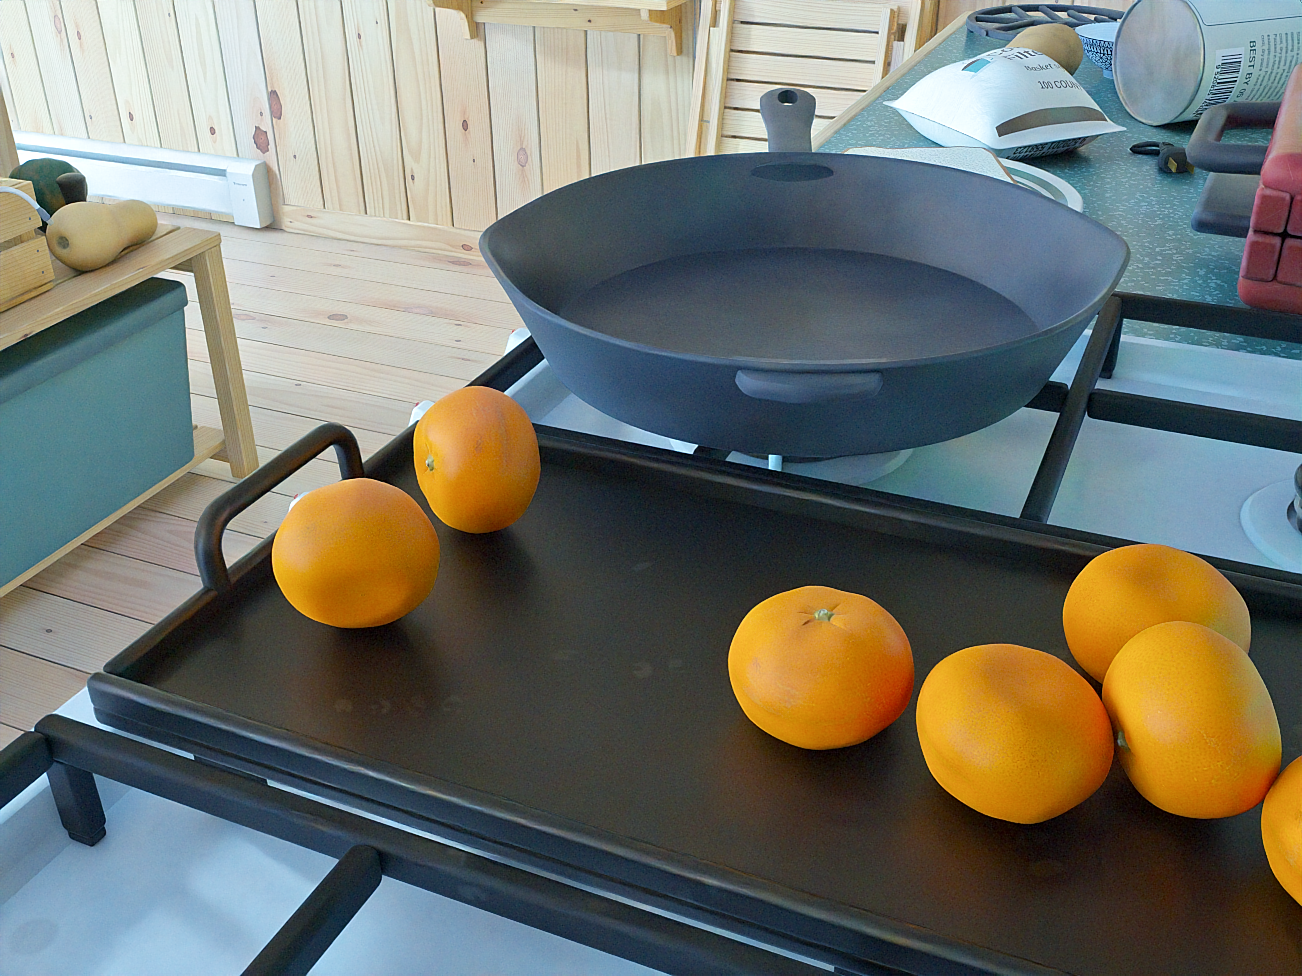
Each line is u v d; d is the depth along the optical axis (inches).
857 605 15.38
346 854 13.88
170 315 87.11
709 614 17.74
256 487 18.16
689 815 14.51
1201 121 32.02
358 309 124.53
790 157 28.60
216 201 143.16
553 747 15.50
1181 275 31.29
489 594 18.21
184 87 140.99
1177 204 35.77
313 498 16.56
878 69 103.52
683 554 19.01
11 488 78.35
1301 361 26.73
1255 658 16.74
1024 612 17.67
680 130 120.41
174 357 88.54
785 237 28.71
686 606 17.90
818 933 12.93
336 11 129.20
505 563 18.87
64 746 15.61
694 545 19.21
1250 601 17.60
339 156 136.96
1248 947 12.83
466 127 129.29
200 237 88.02
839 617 15.15
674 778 15.02
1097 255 23.92
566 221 26.58
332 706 16.19
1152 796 13.92
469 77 126.64
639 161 123.52
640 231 27.88
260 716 16.05
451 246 135.89
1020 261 25.96
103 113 147.23
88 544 89.57
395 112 131.78
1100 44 46.65
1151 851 13.94
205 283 89.49
